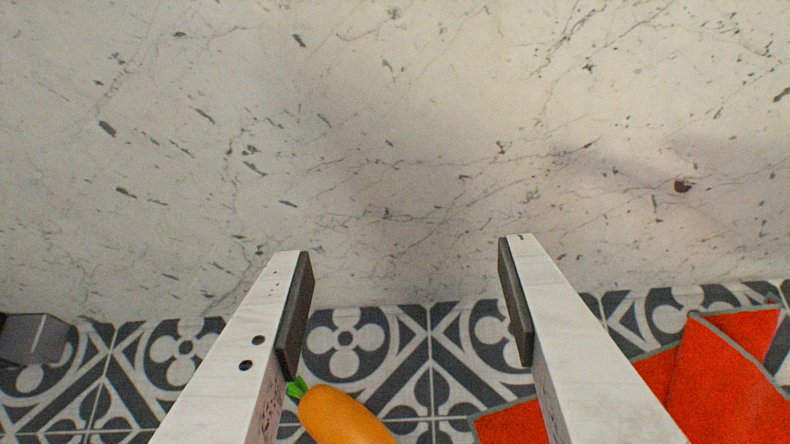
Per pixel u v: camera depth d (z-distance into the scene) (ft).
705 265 1.301
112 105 0.768
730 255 1.254
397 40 0.677
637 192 1.003
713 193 1.012
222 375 0.303
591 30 0.669
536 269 0.365
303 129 0.825
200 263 1.231
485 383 1.339
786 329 1.316
